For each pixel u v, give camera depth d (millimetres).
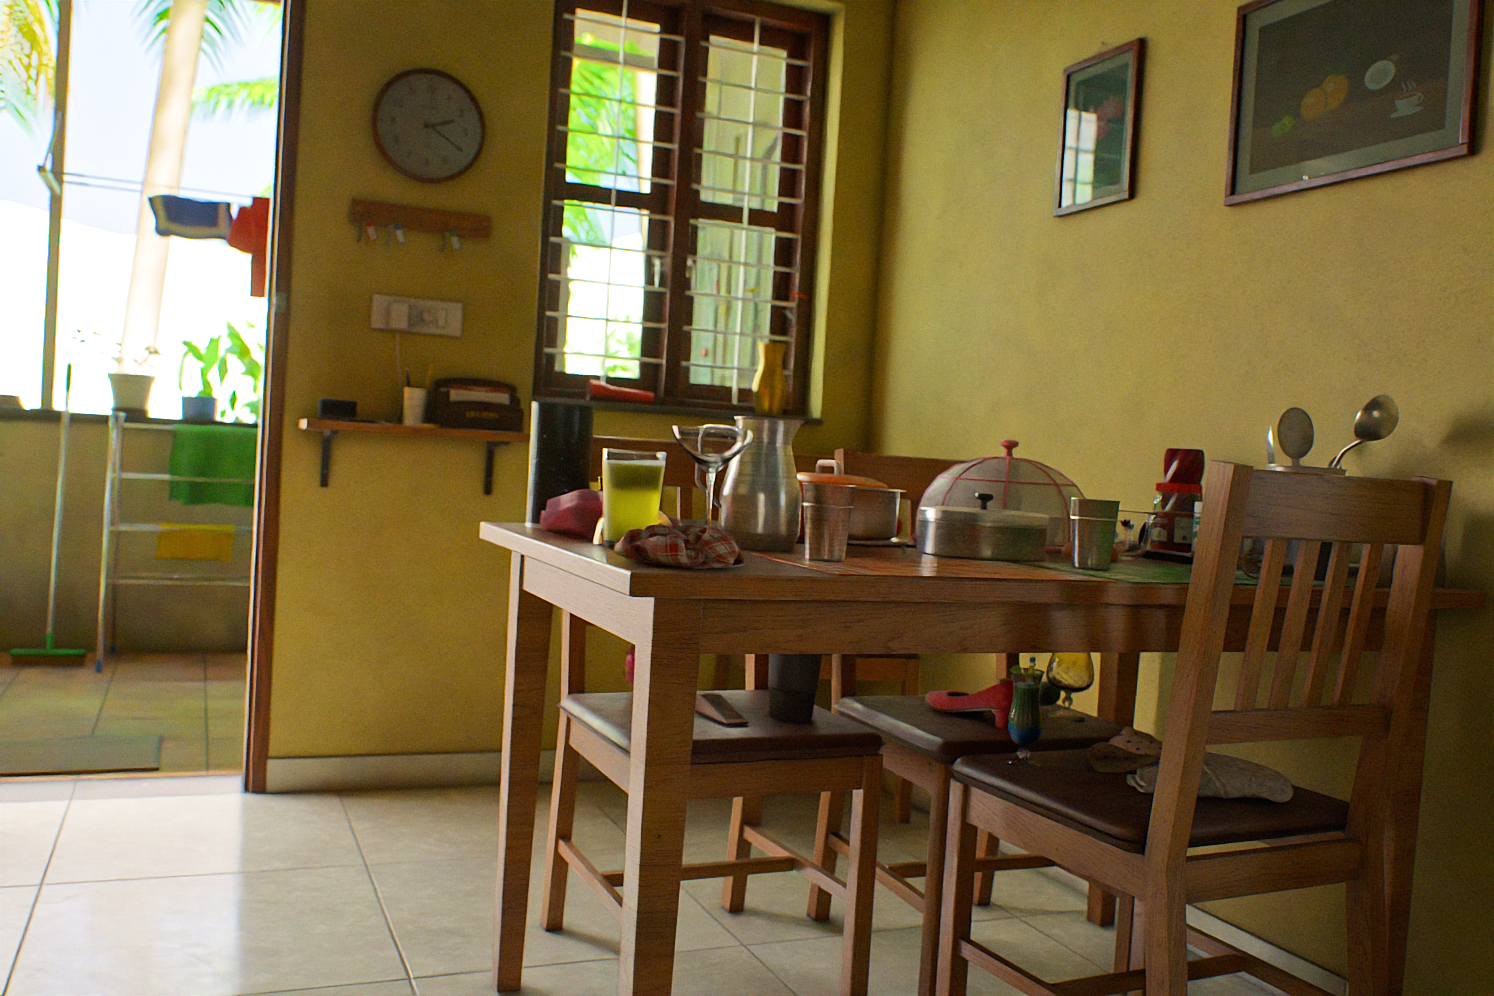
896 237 3636
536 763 2068
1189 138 2561
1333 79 2226
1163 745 1589
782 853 2338
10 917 2250
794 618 1512
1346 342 2187
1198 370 2511
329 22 3097
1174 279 2584
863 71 3673
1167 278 2603
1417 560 1692
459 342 3264
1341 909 2145
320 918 2343
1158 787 1593
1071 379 2878
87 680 4353
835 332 3684
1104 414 2767
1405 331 2080
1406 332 2078
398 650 3247
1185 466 2392
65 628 4841
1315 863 1711
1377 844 1749
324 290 3128
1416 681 1925
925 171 3504
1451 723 1973
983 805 1902
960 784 1938
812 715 2150
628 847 1486
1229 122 2438
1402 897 1943
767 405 3600
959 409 3297
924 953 2078
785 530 1823
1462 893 1943
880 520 1877
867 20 3669
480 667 3332
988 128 3228
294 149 3079
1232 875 1642
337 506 3168
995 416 3146
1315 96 2262
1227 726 1594
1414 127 2071
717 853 2882
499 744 3363
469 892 2530
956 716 2259
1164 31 2641
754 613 1492
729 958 2277
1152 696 2592
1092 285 2823
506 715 2077
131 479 4903
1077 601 1611
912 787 3411
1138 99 2698
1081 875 2346
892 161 3676
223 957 2141
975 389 3233
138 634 4943
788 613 1509
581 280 3484
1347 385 2182
